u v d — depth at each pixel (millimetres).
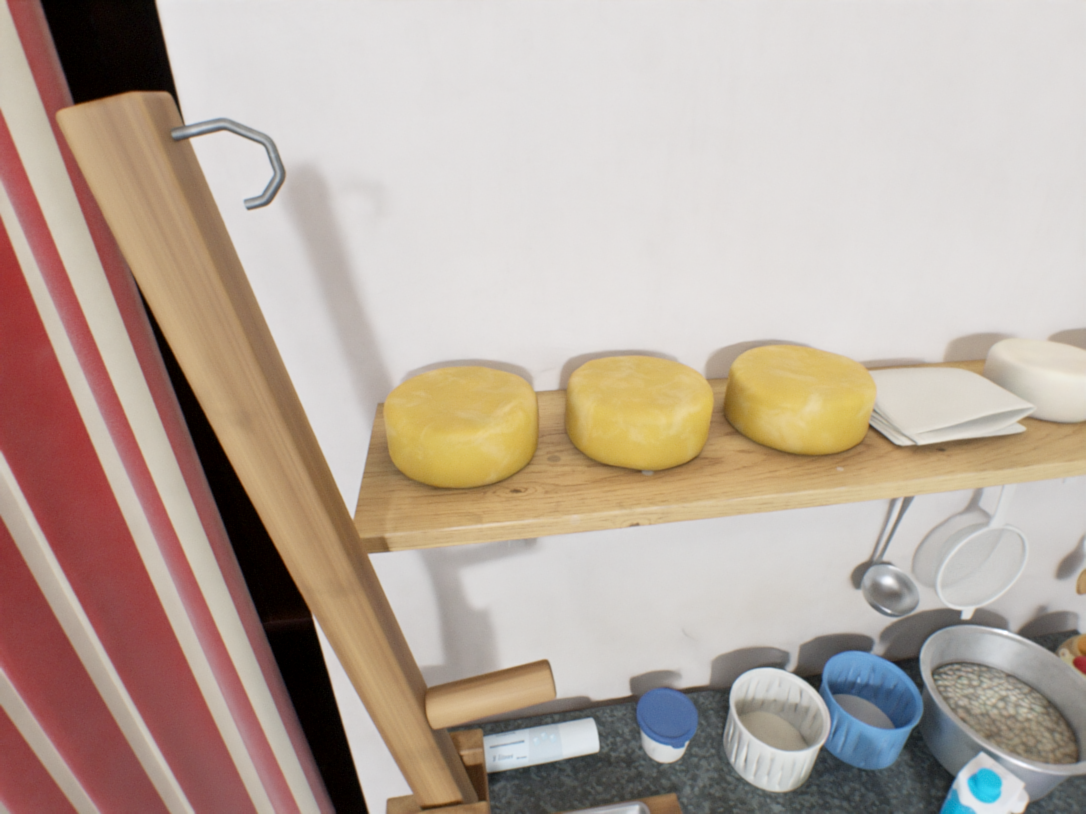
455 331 684
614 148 617
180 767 836
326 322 656
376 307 657
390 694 457
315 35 532
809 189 669
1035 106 661
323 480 380
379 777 1049
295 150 573
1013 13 610
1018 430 631
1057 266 766
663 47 579
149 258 287
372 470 581
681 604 954
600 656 983
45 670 730
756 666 1062
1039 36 625
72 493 643
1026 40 625
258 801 1005
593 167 623
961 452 602
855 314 754
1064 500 986
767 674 953
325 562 389
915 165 674
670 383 600
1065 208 728
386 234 623
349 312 655
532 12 549
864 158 661
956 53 622
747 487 552
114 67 1379
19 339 569
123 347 552
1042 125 673
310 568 389
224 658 764
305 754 941
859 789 882
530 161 611
